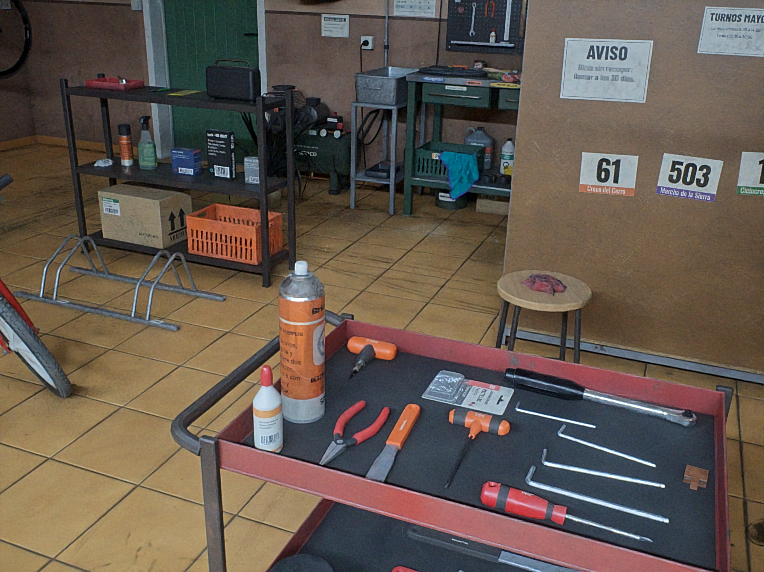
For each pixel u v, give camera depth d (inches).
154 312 134.80
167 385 110.98
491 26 193.99
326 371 49.08
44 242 167.82
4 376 112.04
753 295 108.90
